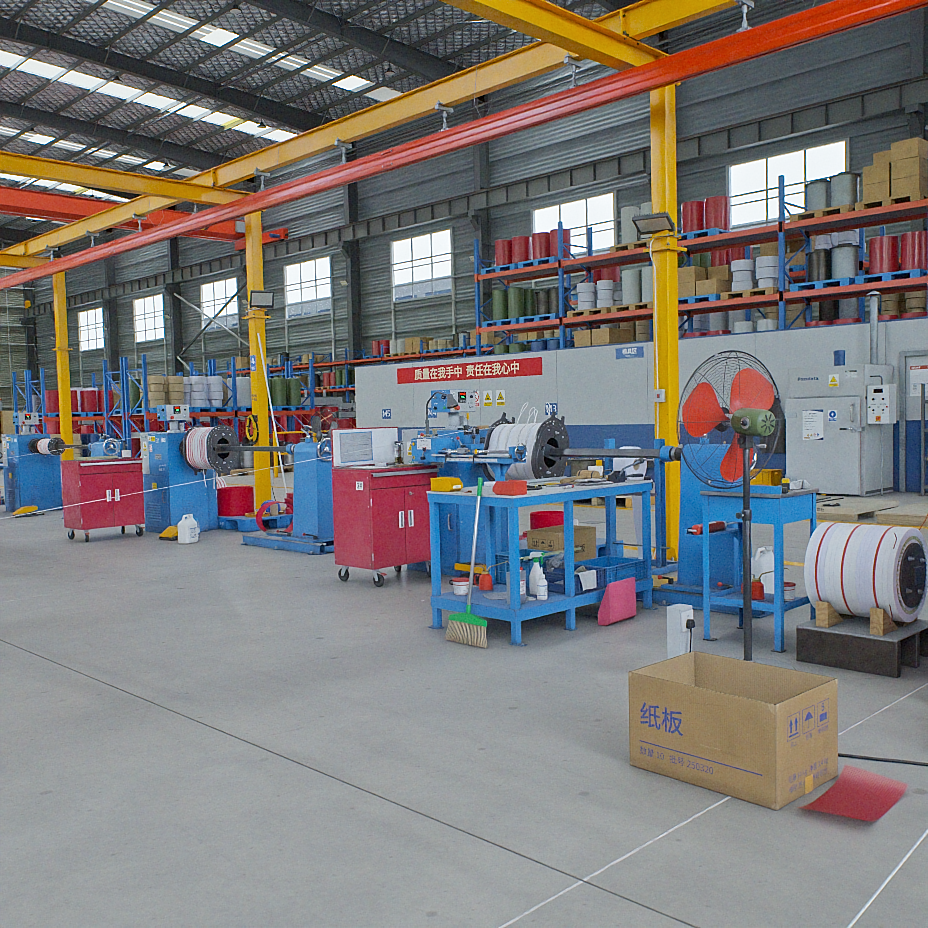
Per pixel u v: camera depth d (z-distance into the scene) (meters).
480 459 6.650
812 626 4.624
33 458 13.804
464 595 5.568
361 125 9.581
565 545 5.439
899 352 13.430
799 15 6.286
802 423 13.456
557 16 6.753
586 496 5.506
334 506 7.223
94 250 13.946
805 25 6.269
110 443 12.057
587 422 17.468
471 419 19.581
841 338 14.053
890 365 13.576
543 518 7.704
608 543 7.557
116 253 13.510
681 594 6.018
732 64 6.708
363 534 6.995
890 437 13.527
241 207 11.143
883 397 12.773
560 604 5.364
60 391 16.267
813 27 6.222
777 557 4.814
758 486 4.854
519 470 6.946
